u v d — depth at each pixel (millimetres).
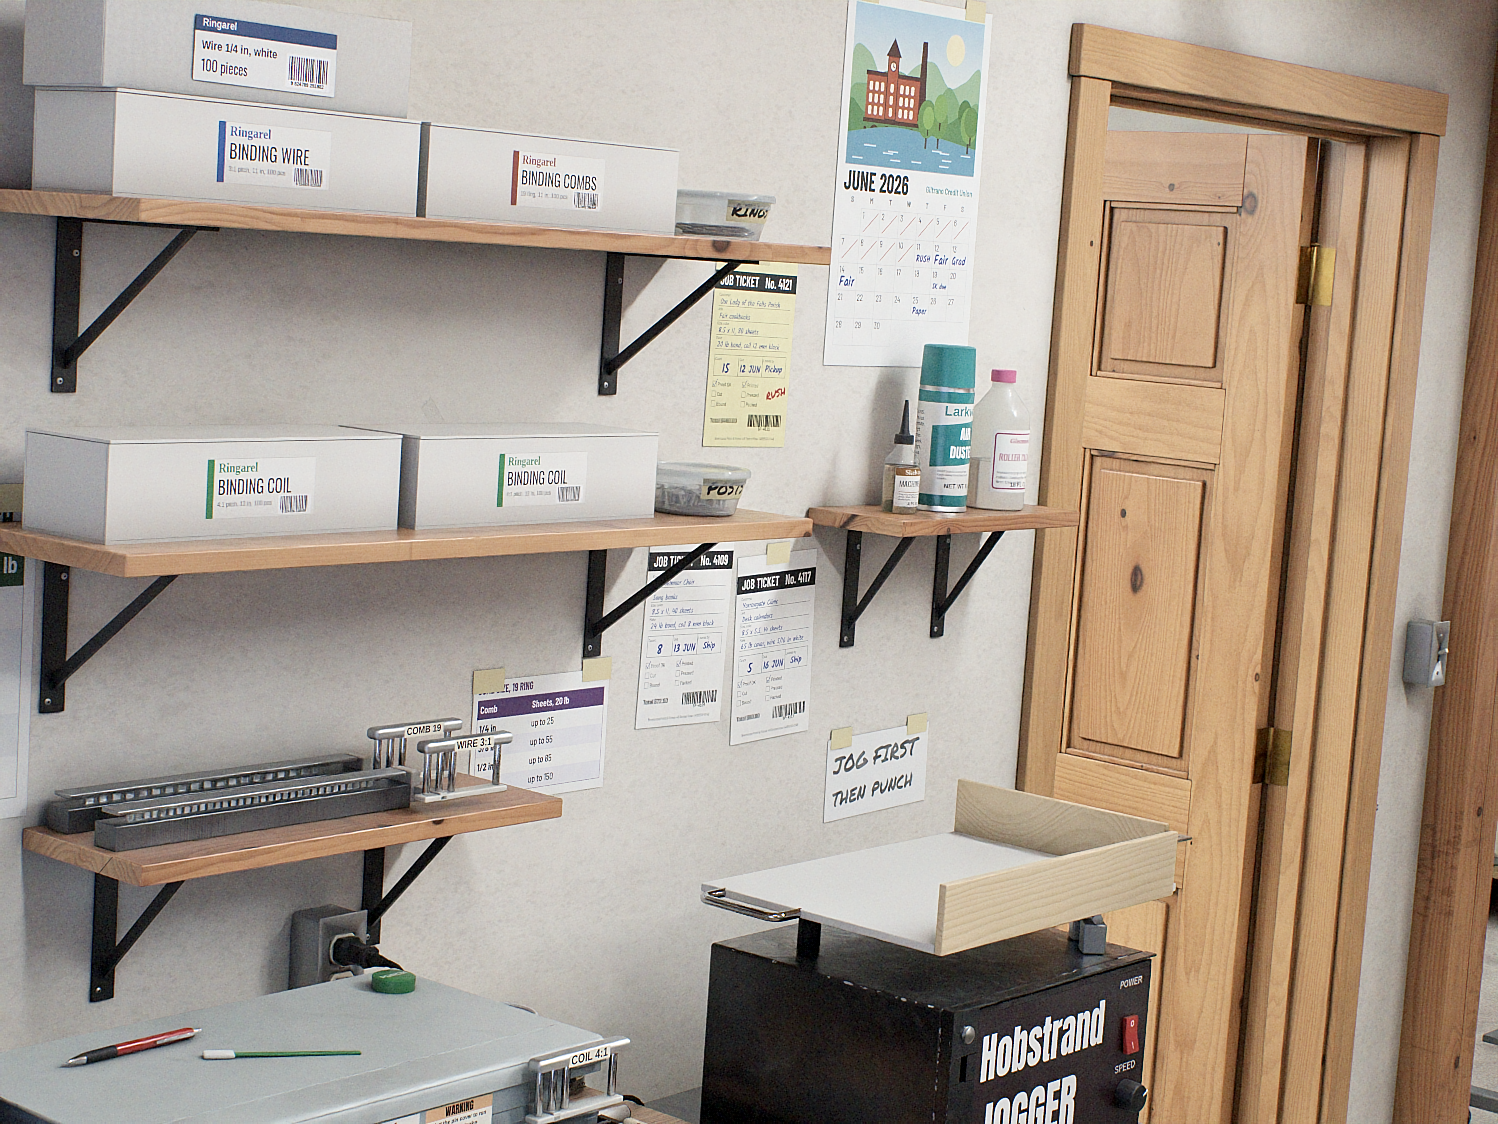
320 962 2563
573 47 2732
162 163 2170
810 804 3190
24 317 2276
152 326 2378
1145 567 4428
